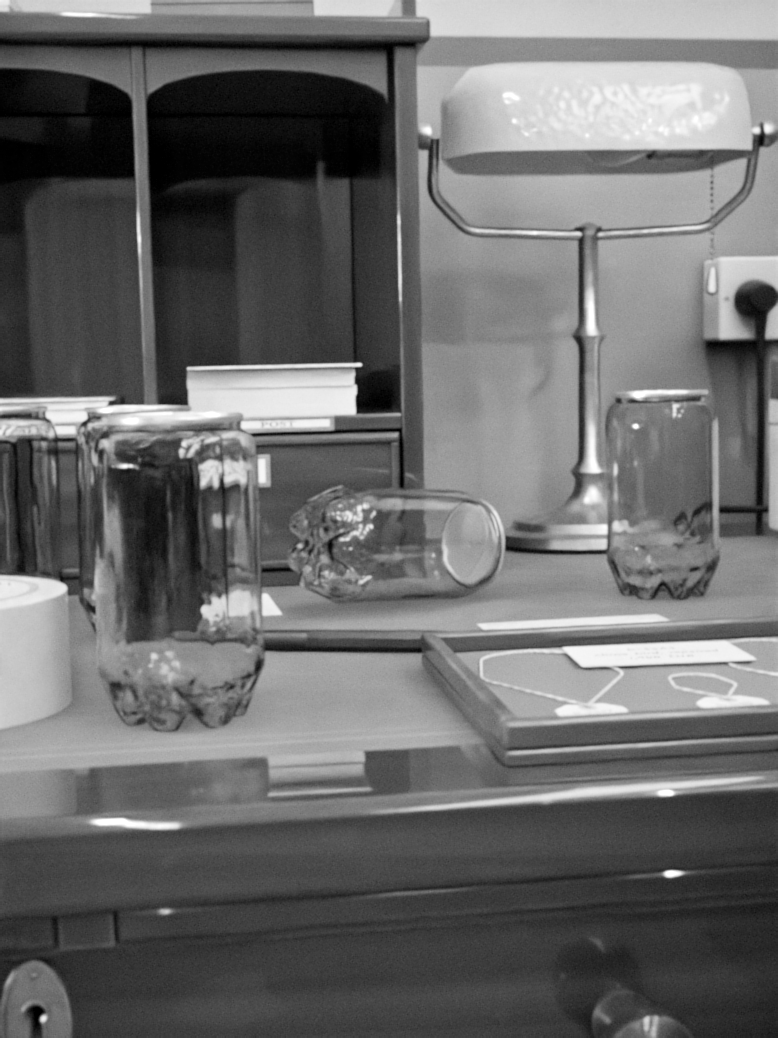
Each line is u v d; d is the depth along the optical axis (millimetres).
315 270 1122
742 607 784
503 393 1231
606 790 457
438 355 1220
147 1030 468
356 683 613
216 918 450
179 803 447
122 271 1101
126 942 460
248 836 441
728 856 464
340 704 575
